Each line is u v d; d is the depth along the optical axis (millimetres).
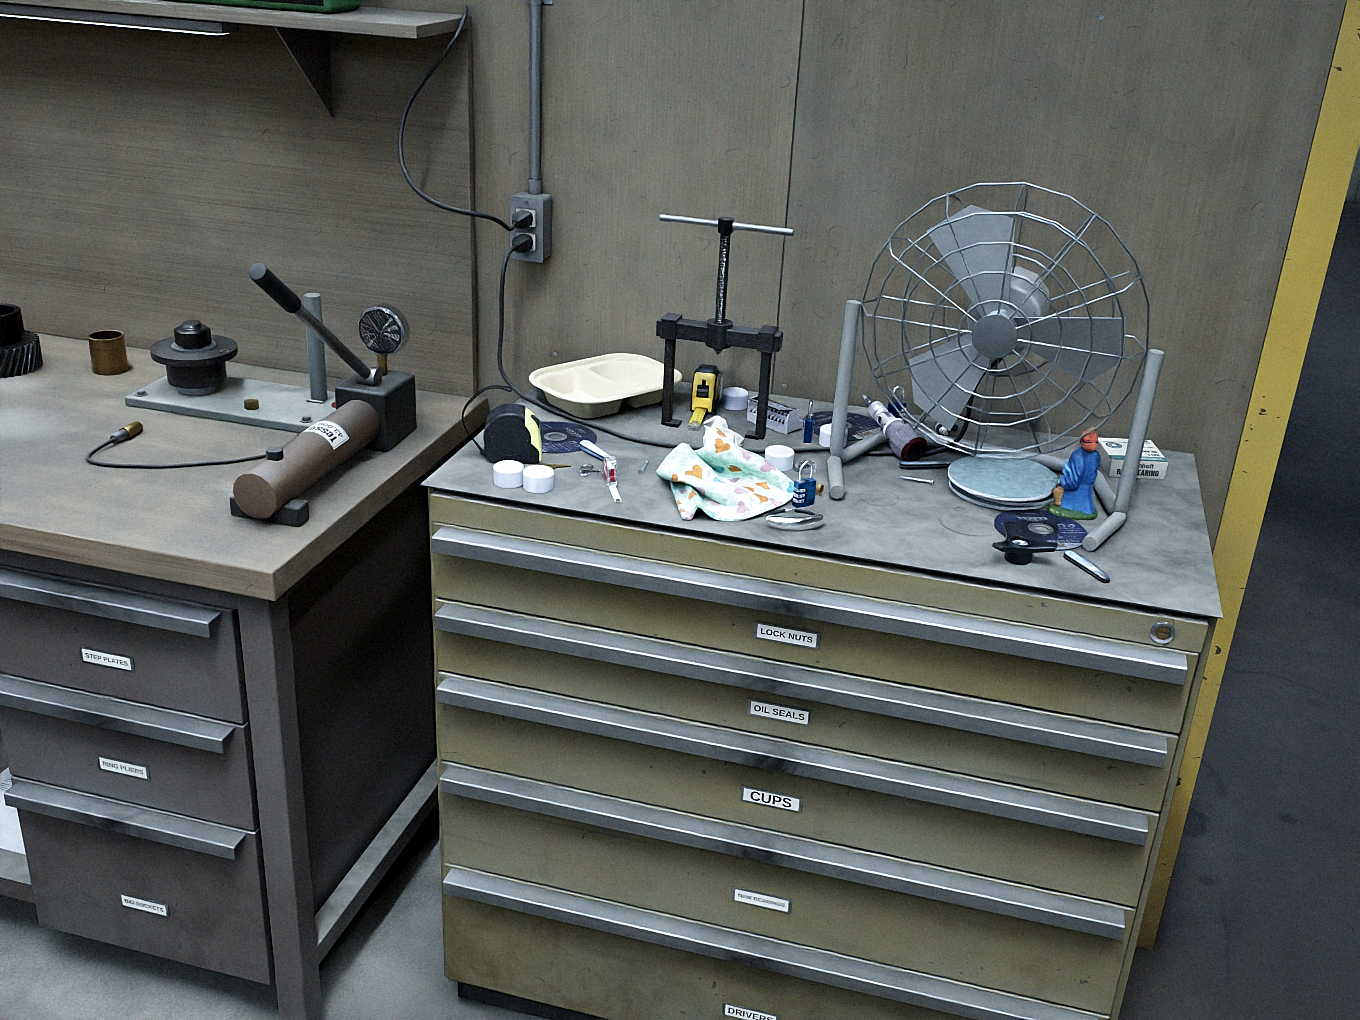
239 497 1882
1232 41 1880
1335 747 3156
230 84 2282
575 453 1991
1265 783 3011
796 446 2061
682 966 2092
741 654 1843
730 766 1917
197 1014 2256
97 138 2392
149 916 2179
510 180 2243
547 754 1996
